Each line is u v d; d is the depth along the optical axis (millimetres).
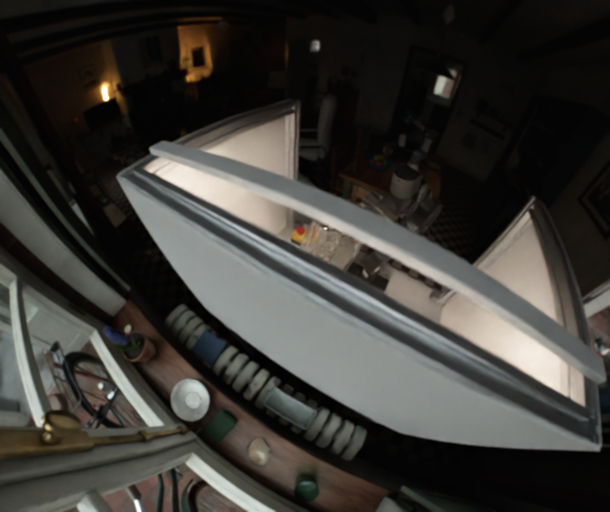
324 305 173
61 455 104
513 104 2158
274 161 727
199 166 281
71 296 516
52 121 2019
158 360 655
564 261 237
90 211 771
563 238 1081
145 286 1780
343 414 1283
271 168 735
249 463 489
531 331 146
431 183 1729
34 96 274
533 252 365
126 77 2583
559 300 210
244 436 541
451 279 178
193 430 530
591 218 757
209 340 867
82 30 991
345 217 214
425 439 1139
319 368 356
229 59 4855
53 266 423
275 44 4047
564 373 145
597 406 87
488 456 859
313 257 202
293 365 509
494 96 2301
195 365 923
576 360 116
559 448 101
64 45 1133
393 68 3024
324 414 727
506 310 156
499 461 743
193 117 4437
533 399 120
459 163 3671
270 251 215
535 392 119
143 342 609
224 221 228
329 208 221
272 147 674
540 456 499
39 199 340
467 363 151
